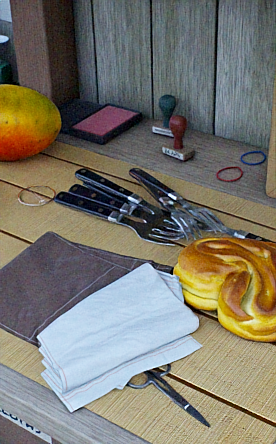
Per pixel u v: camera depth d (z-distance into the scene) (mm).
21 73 1261
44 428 702
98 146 1150
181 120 1073
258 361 737
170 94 1190
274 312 744
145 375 725
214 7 1069
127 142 1159
